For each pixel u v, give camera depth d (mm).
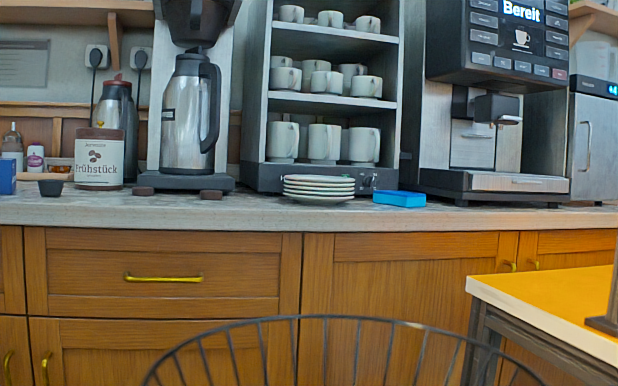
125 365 778
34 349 729
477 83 1093
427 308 921
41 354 733
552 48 1008
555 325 585
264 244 820
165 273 786
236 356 829
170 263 787
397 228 855
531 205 1106
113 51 1261
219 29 1026
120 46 1299
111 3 1128
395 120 1073
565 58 1021
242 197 971
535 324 626
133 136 1182
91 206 718
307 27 1000
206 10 971
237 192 1087
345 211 827
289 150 1046
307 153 1104
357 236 863
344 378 887
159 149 1028
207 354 815
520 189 981
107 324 760
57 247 730
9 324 716
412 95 1184
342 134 1206
